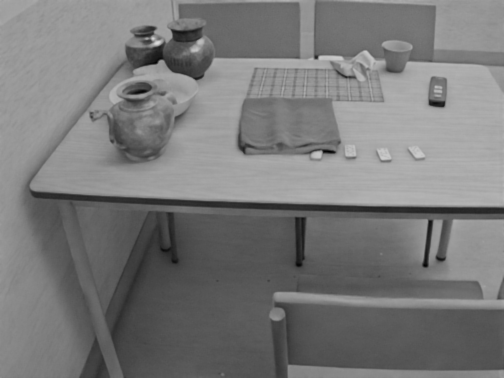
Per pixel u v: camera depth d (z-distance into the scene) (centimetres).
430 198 112.0
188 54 157.7
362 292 129.5
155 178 120.4
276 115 140.2
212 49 162.7
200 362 165.7
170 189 116.7
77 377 146.3
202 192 115.6
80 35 149.0
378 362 87.0
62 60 138.7
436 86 153.4
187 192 115.7
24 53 118.8
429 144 130.7
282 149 127.8
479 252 206.4
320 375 109.5
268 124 137.9
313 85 159.8
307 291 130.5
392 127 138.3
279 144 130.0
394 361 86.4
